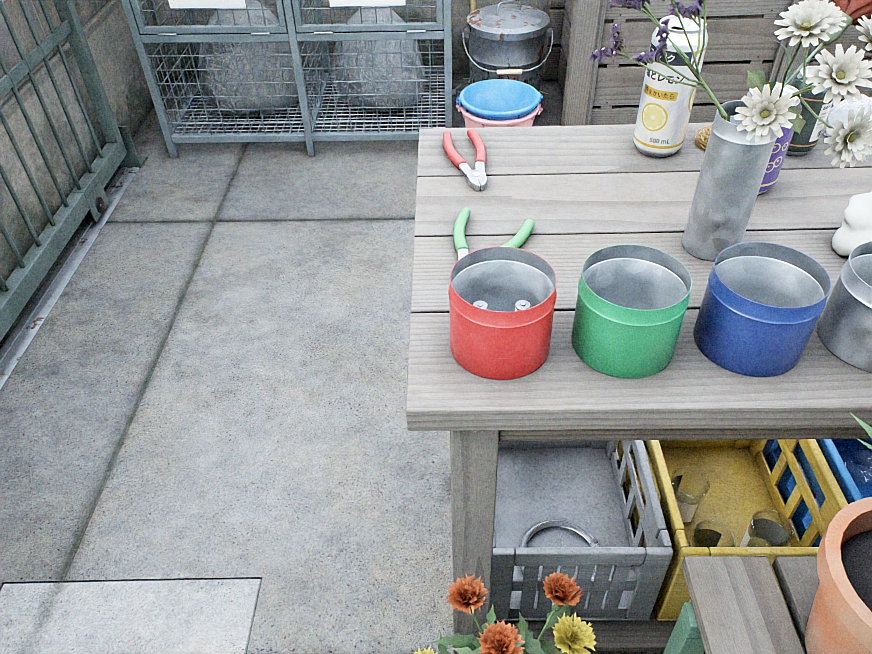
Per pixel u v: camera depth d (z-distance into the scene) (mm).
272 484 1550
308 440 1638
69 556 1437
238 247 2209
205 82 2619
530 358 655
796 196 888
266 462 1594
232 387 1767
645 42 2381
